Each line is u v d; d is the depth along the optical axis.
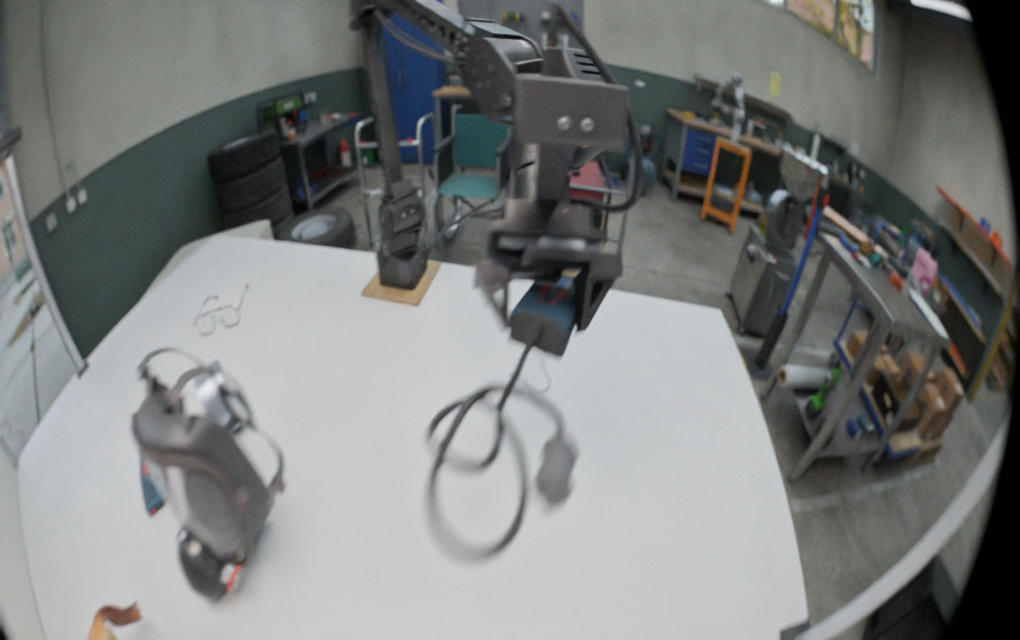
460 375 0.565
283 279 0.809
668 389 0.515
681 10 2.836
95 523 0.233
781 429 1.169
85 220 1.101
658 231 2.831
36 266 0.294
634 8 3.041
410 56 3.702
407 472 0.430
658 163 3.877
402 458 0.446
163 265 1.907
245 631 0.235
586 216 0.267
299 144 2.670
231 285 0.798
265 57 2.616
